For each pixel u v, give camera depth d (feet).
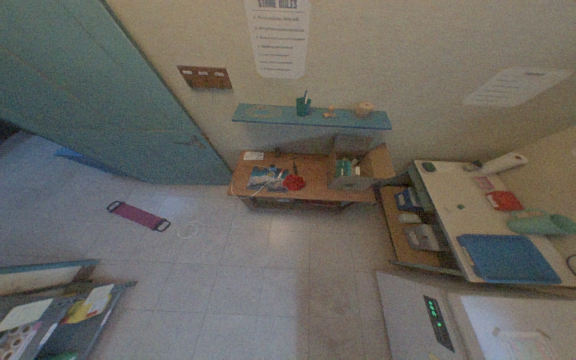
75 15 1.654
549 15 1.717
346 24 1.863
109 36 1.822
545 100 2.656
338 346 4.021
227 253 5.120
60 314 3.073
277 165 4.195
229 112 3.224
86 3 1.571
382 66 2.275
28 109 2.854
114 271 4.741
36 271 3.640
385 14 1.768
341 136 3.591
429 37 1.941
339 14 1.785
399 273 4.511
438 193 3.813
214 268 4.875
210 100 2.968
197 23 1.917
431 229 4.386
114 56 2.017
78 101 2.662
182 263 4.927
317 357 3.901
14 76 2.287
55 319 3.011
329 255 5.194
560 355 2.193
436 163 4.352
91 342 3.632
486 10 1.703
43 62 2.108
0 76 2.288
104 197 6.048
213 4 1.756
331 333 4.151
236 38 2.041
